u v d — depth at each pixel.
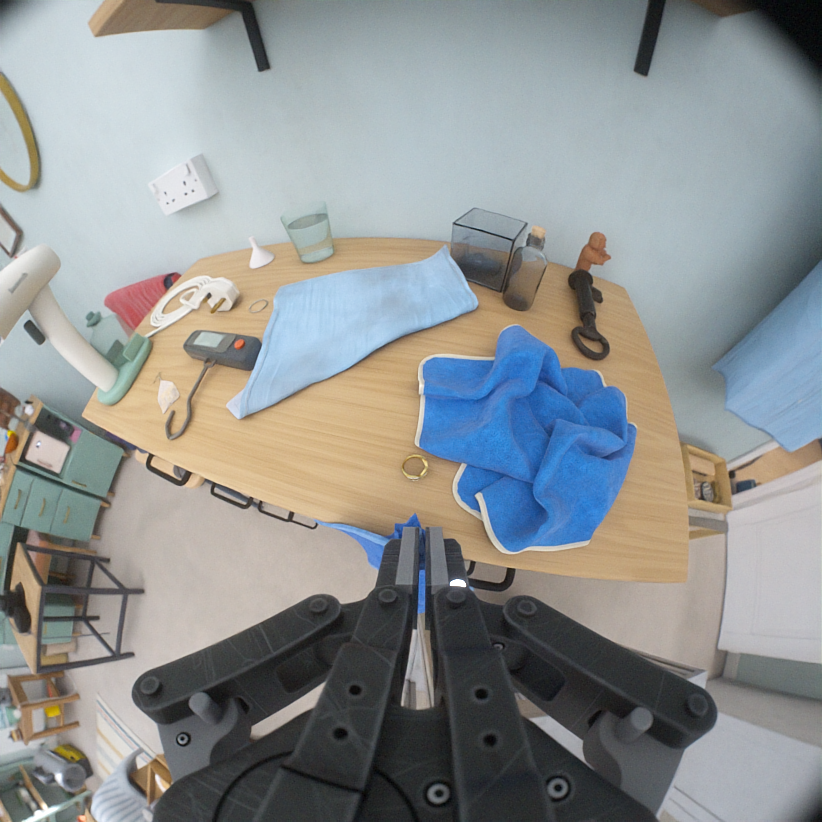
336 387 0.250
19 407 0.689
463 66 0.110
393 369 0.251
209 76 0.114
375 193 0.311
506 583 0.231
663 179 0.122
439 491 0.200
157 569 1.064
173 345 0.325
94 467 1.093
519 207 0.268
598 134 0.124
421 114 0.183
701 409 0.400
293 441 0.231
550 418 0.201
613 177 0.163
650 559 0.148
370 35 0.086
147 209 0.335
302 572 1.024
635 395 0.211
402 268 0.322
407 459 0.210
